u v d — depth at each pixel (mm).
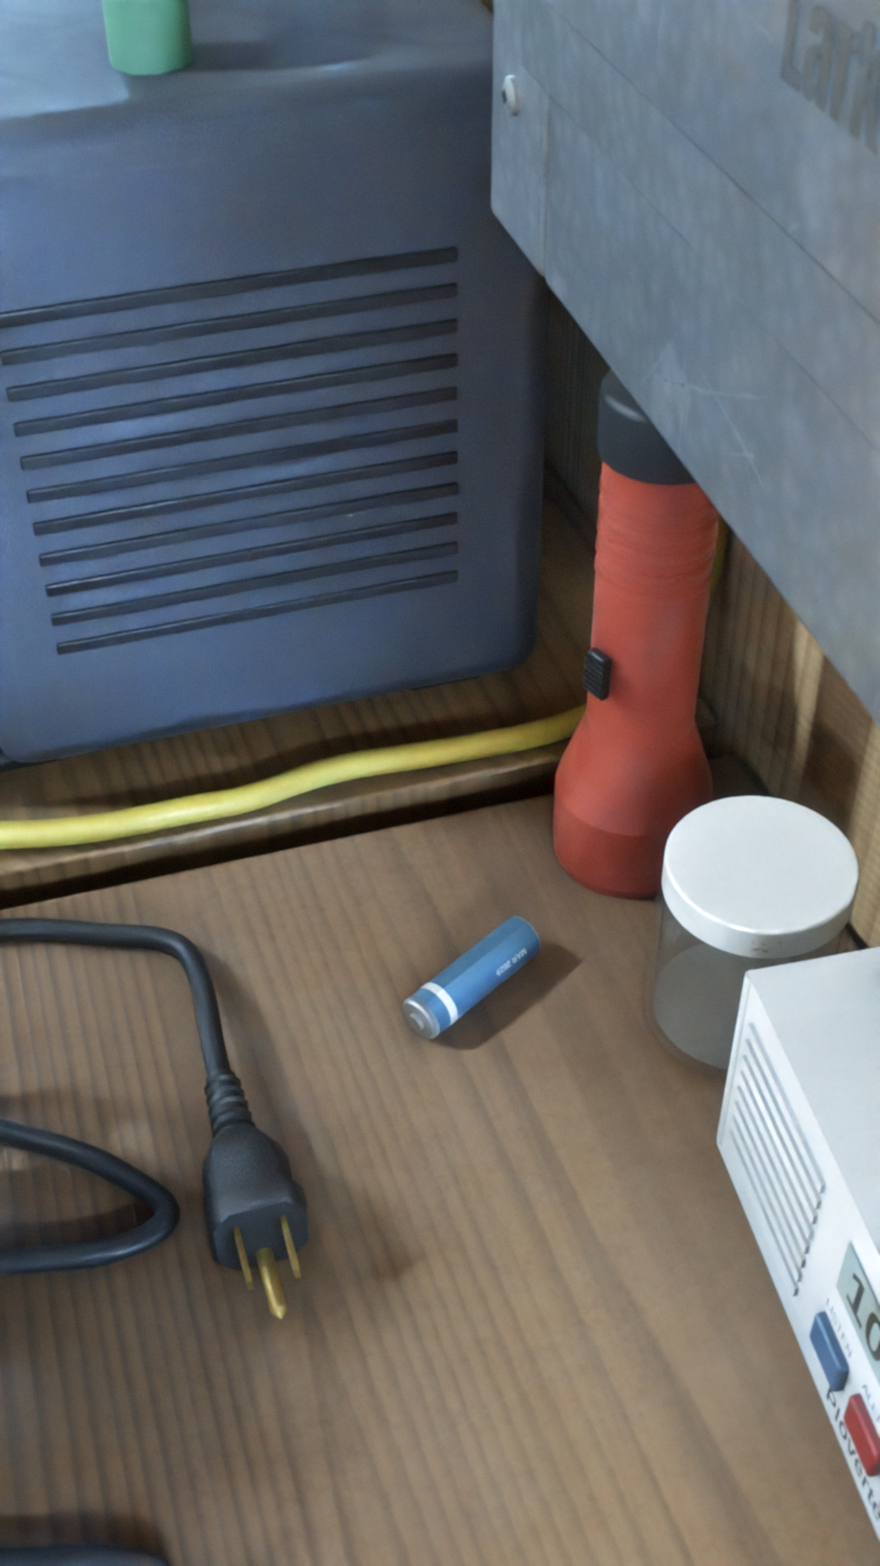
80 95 484
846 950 560
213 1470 433
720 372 311
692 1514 424
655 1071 525
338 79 491
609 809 555
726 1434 439
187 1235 484
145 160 478
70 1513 425
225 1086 497
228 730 642
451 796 627
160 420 532
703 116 282
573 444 753
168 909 575
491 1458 435
